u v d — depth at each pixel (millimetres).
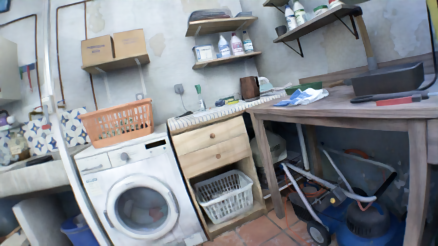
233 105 1307
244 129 1227
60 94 1154
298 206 1069
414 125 362
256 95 1313
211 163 1107
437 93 330
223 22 1593
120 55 1192
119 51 1190
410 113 354
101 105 1320
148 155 973
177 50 1658
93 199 787
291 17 1209
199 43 1755
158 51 1579
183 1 1715
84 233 881
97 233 721
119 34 1196
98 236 719
